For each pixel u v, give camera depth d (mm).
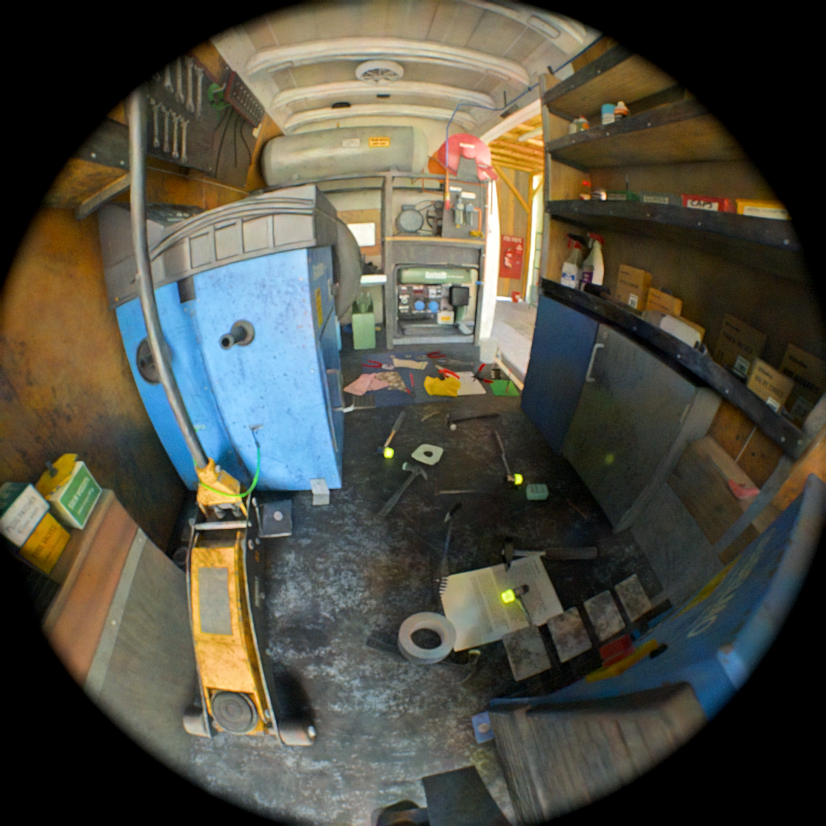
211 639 351
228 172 839
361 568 683
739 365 350
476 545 743
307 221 450
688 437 507
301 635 503
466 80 766
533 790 95
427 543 754
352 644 501
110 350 444
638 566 593
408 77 778
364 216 1805
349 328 2194
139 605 272
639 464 609
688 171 292
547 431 1109
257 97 623
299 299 559
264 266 500
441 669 451
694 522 442
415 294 1814
